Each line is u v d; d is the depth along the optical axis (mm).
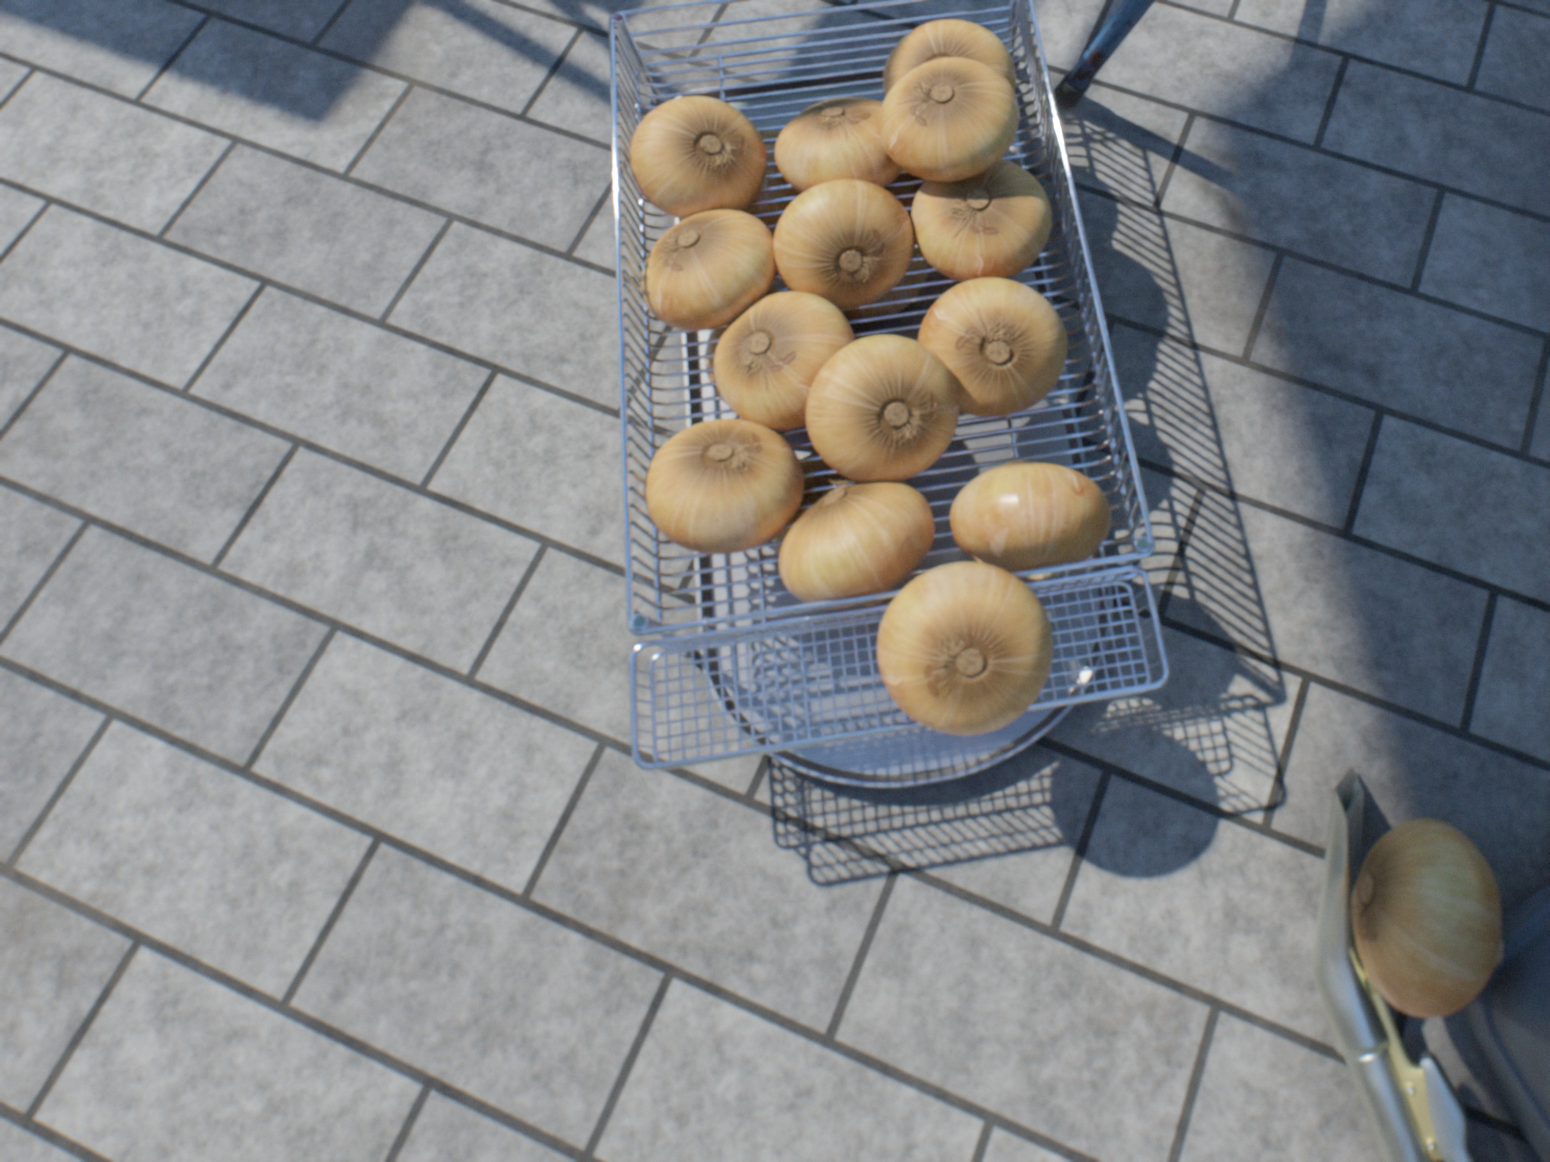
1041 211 876
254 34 1108
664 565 889
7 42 1107
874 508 754
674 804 818
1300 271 992
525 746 835
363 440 934
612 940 782
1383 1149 696
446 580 886
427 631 870
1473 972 635
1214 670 853
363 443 933
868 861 801
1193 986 768
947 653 688
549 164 1044
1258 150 1044
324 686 854
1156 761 827
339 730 840
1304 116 1059
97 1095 747
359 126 1063
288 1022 763
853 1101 742
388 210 1025
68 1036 761
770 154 965
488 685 853
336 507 911
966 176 862
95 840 811
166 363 964
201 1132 738
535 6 1120
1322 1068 748
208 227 1019
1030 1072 748
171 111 1072
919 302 972
